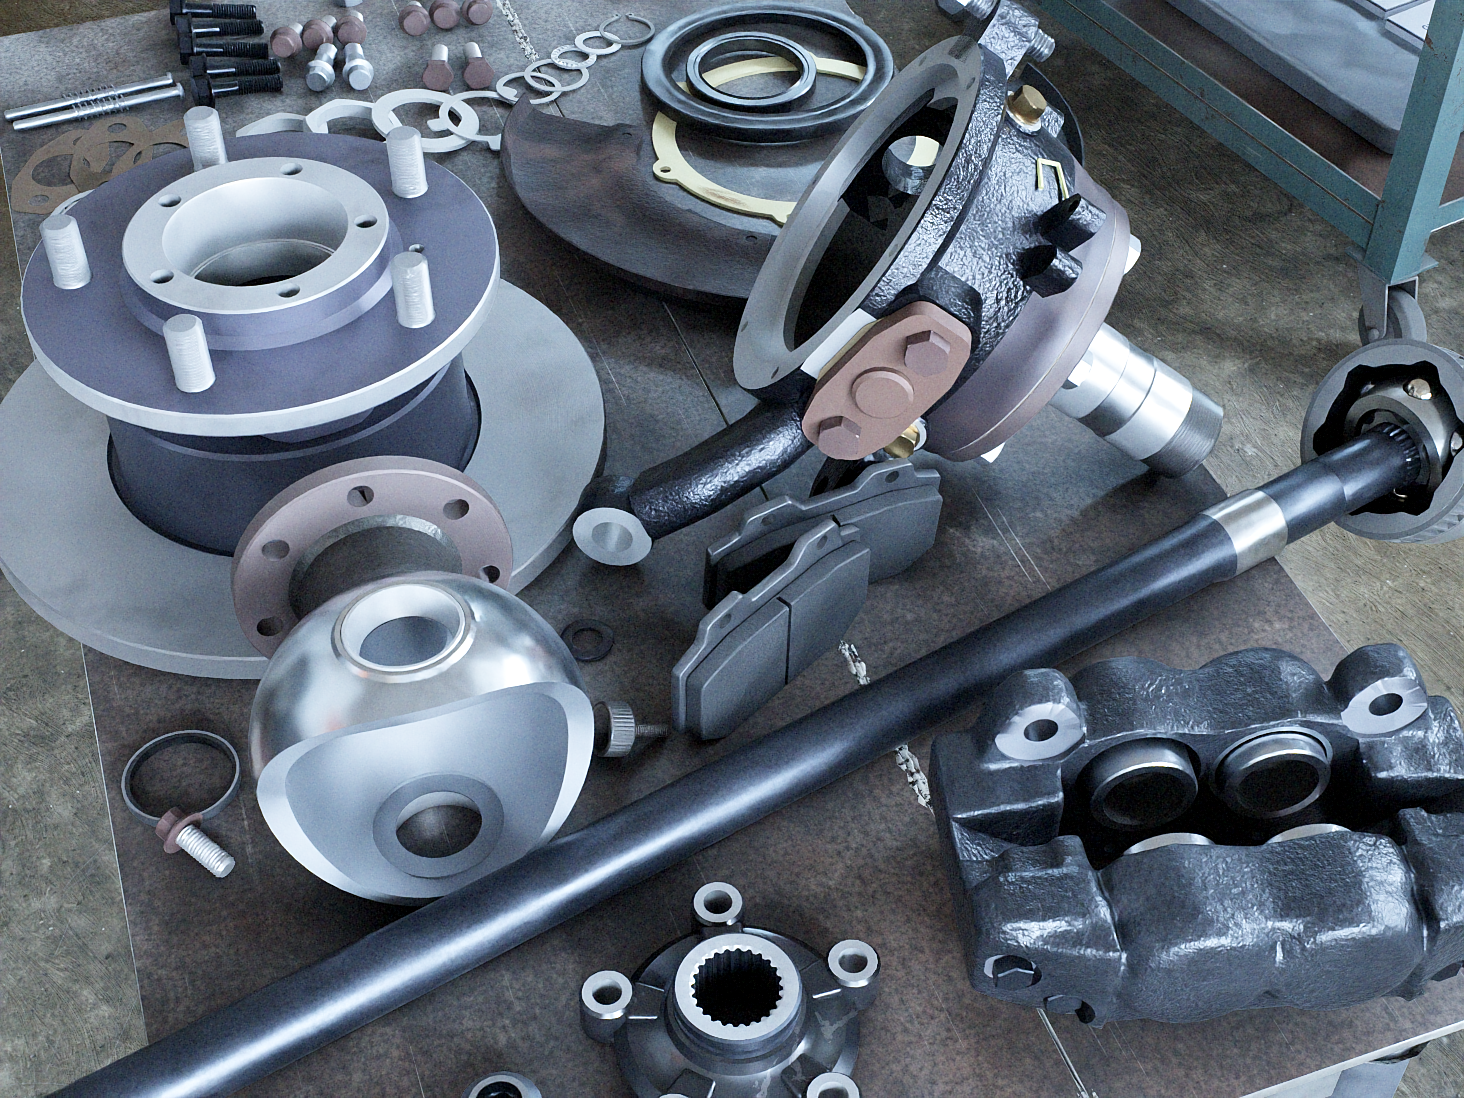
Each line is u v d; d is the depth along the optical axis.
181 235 0.893
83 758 1.535
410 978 0.730
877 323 0.809
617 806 0.814
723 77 1.203
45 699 1.577
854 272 0.959
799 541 0.826
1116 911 0.694
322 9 1.263
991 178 0.822
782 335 0.918
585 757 0.773
